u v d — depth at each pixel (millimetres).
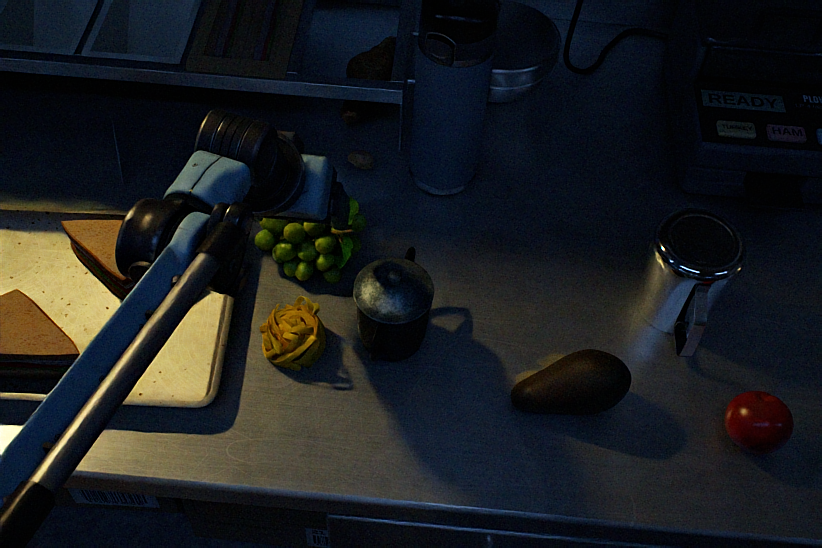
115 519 1492
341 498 854
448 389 926
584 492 864
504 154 1128
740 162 1038
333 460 875
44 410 486
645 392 931
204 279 533
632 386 935
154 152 1110
